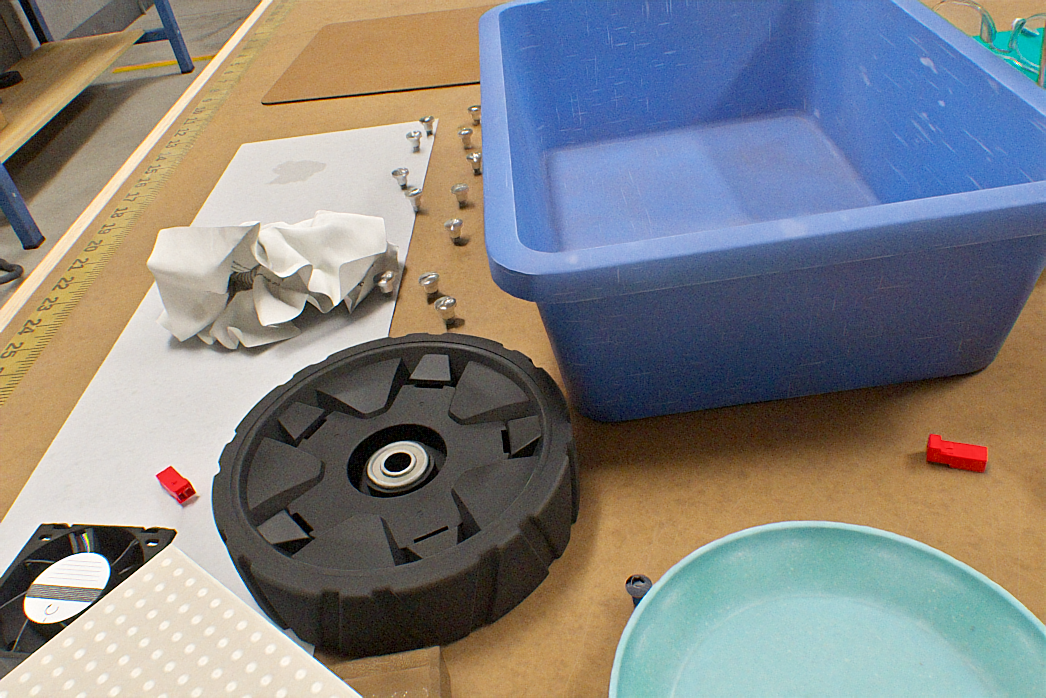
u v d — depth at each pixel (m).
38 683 0.221
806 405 0.408
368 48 0.915
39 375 0.523
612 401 0.403
